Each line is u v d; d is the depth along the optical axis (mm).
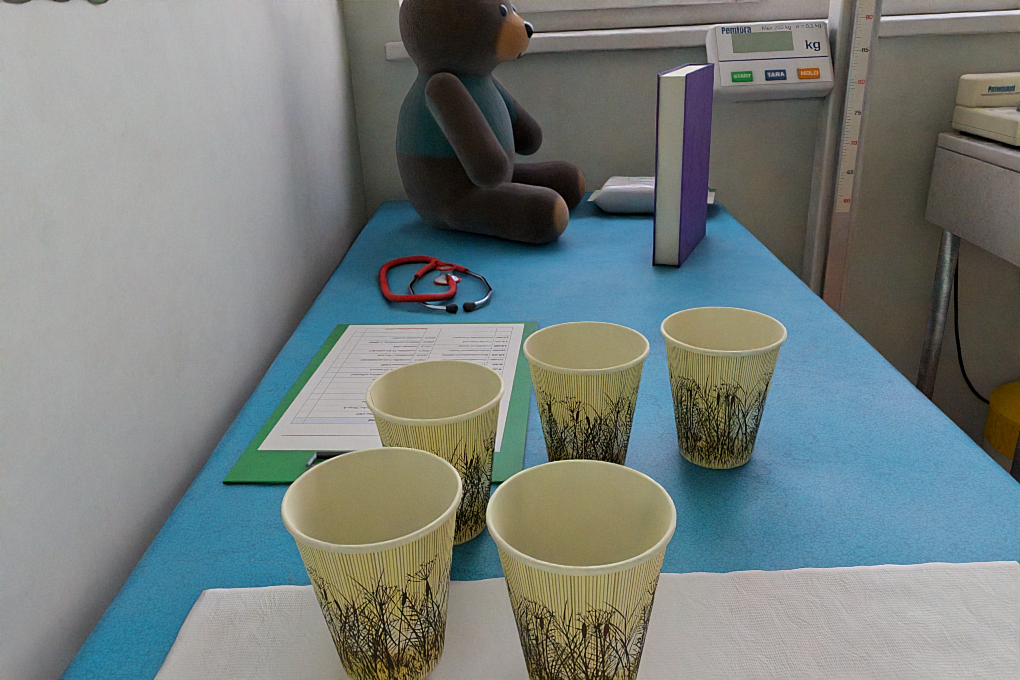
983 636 418
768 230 1565
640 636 370
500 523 384
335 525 424
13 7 474
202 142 751
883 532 507
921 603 445
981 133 1325
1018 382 1501
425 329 859
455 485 398
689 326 608
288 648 434
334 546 349
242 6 879
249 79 892
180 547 525
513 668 413
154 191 648
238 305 829
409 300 925
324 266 1198
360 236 1254
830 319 843
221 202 793
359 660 392
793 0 1551
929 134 1493
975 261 1589
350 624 378
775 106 1474
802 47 1313
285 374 775
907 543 496
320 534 415
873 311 1631
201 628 451
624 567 330
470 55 1120
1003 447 1408
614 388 526
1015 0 1550
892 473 569
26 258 477
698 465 590
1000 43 1431
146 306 626
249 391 852
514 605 370
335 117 1311
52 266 503
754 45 1316
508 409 680
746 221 1558
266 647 434
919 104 1472
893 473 569
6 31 466
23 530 464
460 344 816
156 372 639
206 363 740
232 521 550
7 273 458
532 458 609
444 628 414
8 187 462
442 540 376
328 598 376
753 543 503
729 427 564
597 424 537
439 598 393
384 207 1430
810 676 400
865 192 1536
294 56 1080
